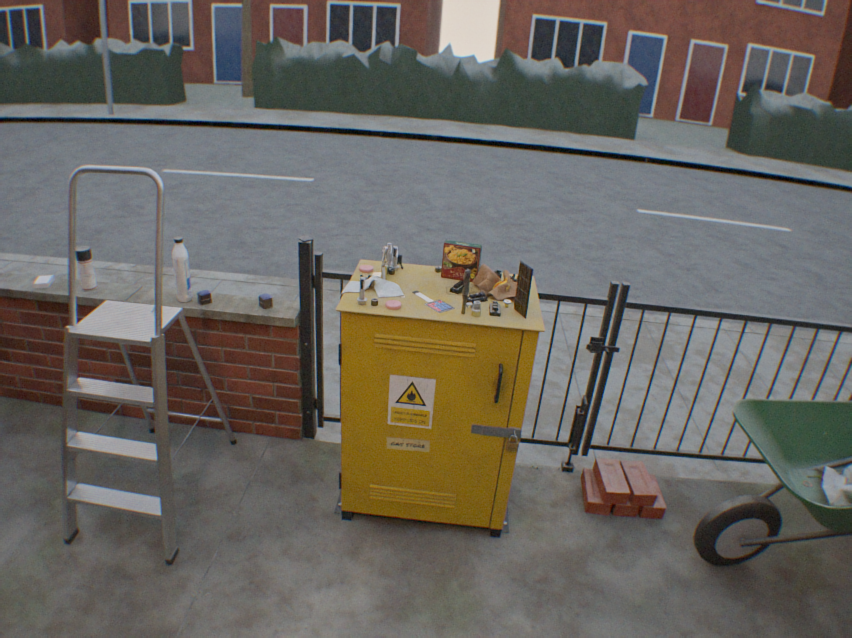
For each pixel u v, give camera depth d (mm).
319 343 2490
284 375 2538
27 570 1910
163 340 1934
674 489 2540
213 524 2207
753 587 2058
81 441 1984
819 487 2083
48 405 2762
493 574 2093
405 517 2231
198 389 2620
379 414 2023
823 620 1914
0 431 2552
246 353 2506
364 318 1863
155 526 2168
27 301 2502
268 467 2520
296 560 2091
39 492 2250
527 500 2444
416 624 1890
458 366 1908
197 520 2217
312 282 2382
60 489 2280
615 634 1881
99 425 2667
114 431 2640
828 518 1756
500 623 1909
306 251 2296
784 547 2238
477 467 2088
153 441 2604
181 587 1938
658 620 1932
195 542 2120
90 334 1888
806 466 2184
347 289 1966
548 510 2397
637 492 2331
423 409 1996
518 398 1942
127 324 1963
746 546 2027
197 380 2597
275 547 2136
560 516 2369
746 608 1974
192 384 2610
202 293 2411
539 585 2057
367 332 1884
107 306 2069
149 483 2368
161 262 1864
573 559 2171
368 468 2137
